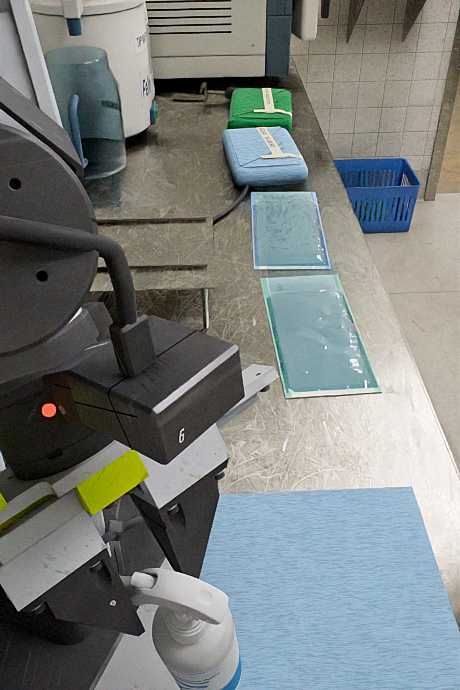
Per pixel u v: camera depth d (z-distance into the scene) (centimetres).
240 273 97.1
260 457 69.8
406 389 77.7
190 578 30.7
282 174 116.8
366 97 279.1
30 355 18.4
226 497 65.8
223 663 36.5
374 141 291.3
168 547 32.0
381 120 285.5
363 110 282.5
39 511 26.9
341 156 294.9
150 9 150.4
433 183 303.8
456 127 378.6
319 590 57.9
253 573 59.3
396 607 56.7
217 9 151.0
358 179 301.8
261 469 68.6
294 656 53.5
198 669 35.0
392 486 66.7
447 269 264.0
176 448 21.0
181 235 91.6
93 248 18.5
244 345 84.2
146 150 131.9
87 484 26.7
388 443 71.2
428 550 60.9
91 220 18.4
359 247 102.5
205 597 30.6
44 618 50.1
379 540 61.8
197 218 94.7
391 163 294.0
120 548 54.8
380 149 293.7
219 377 21.7
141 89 130.3
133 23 122.4
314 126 140.9
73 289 18.5
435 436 71.9
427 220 295.0
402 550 61.0
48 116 21.4
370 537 62.1
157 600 30.8
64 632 50.5
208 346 22.2
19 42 21.6
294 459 69.6
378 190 272.8
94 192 117.8
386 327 86.9
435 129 289.1
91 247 18.4
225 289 94.0
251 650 53.9
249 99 142.5
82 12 115.1
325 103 279.9
